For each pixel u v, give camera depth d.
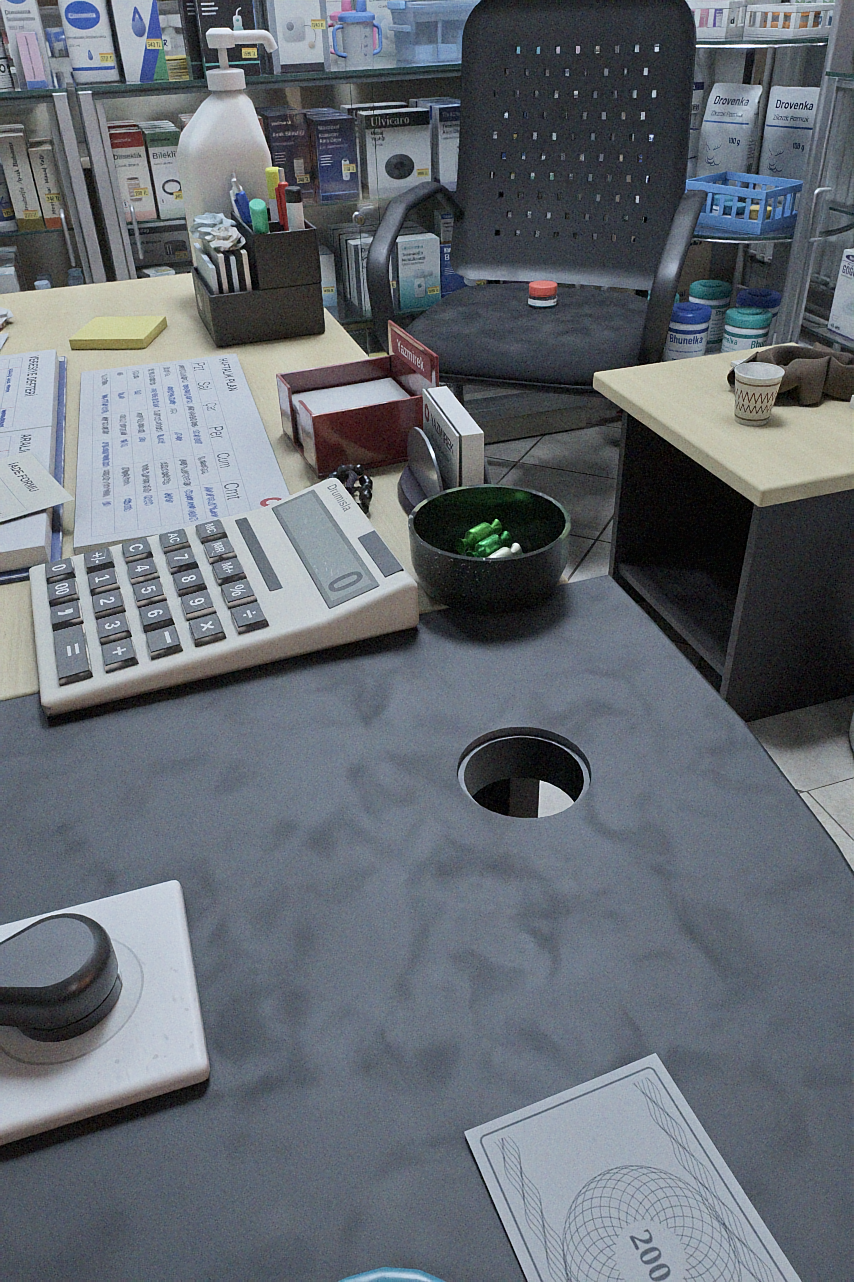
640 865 0.378
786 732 1.574
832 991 0.329
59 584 0.539
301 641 0.493
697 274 2.822
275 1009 0.330
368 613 0.499
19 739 0.455
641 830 0.394
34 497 0.627
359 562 0.524
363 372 0.752
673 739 0.440
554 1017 0.325
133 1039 0.312
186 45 1.999
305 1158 0.288
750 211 2.126
